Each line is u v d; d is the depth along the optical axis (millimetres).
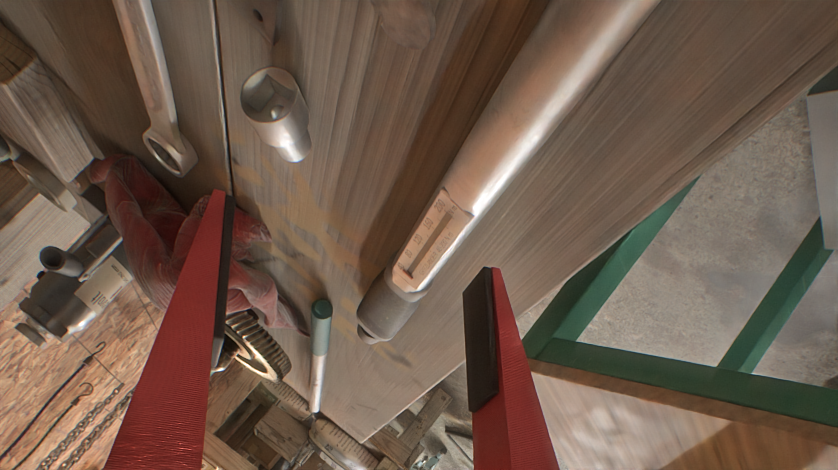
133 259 541
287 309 660
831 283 1348
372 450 3366
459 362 508
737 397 543
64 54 511
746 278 1482
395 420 4507
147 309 1958
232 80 382
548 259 328
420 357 553
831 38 175
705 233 1451
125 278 838
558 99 216
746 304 1547
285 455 4467
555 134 259
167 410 107
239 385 3152
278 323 692
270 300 597
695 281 1592
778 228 1321
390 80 295
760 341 1003
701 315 1677
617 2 177
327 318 584
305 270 560
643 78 215
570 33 193
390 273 406
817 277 1358
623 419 646
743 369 996
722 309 1611
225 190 528
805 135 1137
